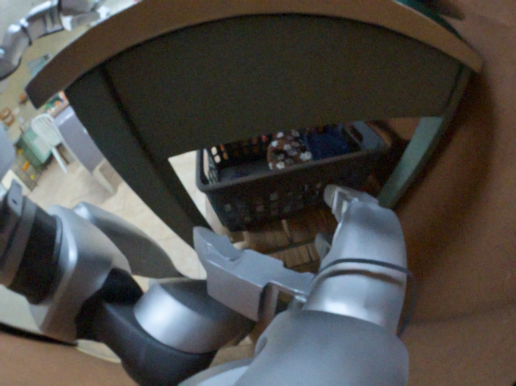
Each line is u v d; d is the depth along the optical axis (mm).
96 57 65
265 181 325
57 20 84
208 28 90
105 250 124
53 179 1558
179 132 150
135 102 116
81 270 85
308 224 453
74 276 78
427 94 155
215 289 85
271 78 130
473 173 176
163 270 378
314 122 173
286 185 349
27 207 64
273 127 169
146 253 310
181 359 91
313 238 435
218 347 122
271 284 72
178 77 112
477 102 128
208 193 303
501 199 112
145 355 82
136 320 103
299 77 132
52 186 1454
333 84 141
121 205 1103
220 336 124
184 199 239
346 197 134
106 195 1189
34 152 1500
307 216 467
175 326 105
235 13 73
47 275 65
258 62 117
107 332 84
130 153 142
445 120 189
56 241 85
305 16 91
